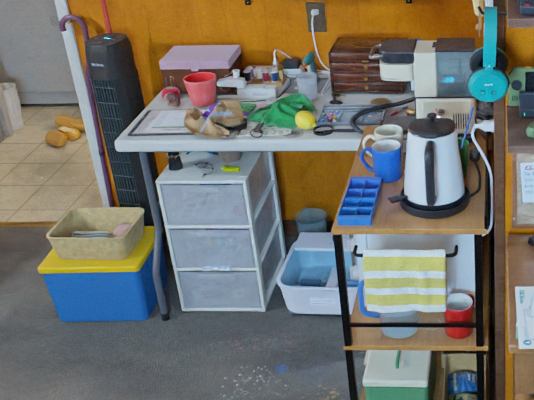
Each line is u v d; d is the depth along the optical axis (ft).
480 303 7.080
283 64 10.328
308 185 11.337
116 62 9.826
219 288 10.580
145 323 9.975
